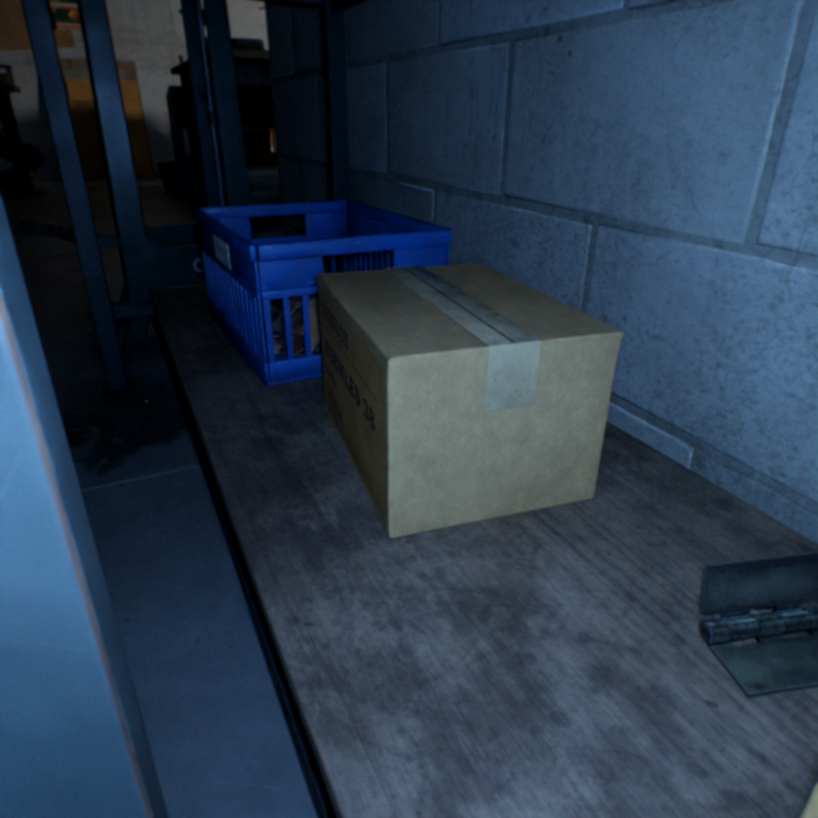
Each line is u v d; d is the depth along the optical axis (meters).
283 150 2.035
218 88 1.483
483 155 1.001
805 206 0.556
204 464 1.108
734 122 0.602
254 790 0.571
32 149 5.913
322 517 0.592
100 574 0.192
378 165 1.376
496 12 0.902
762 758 0.371
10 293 0.134
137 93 6.046
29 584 0.152
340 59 1.300
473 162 1.031
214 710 0.647
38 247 2.899
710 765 0.367
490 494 0.573
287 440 0.732
